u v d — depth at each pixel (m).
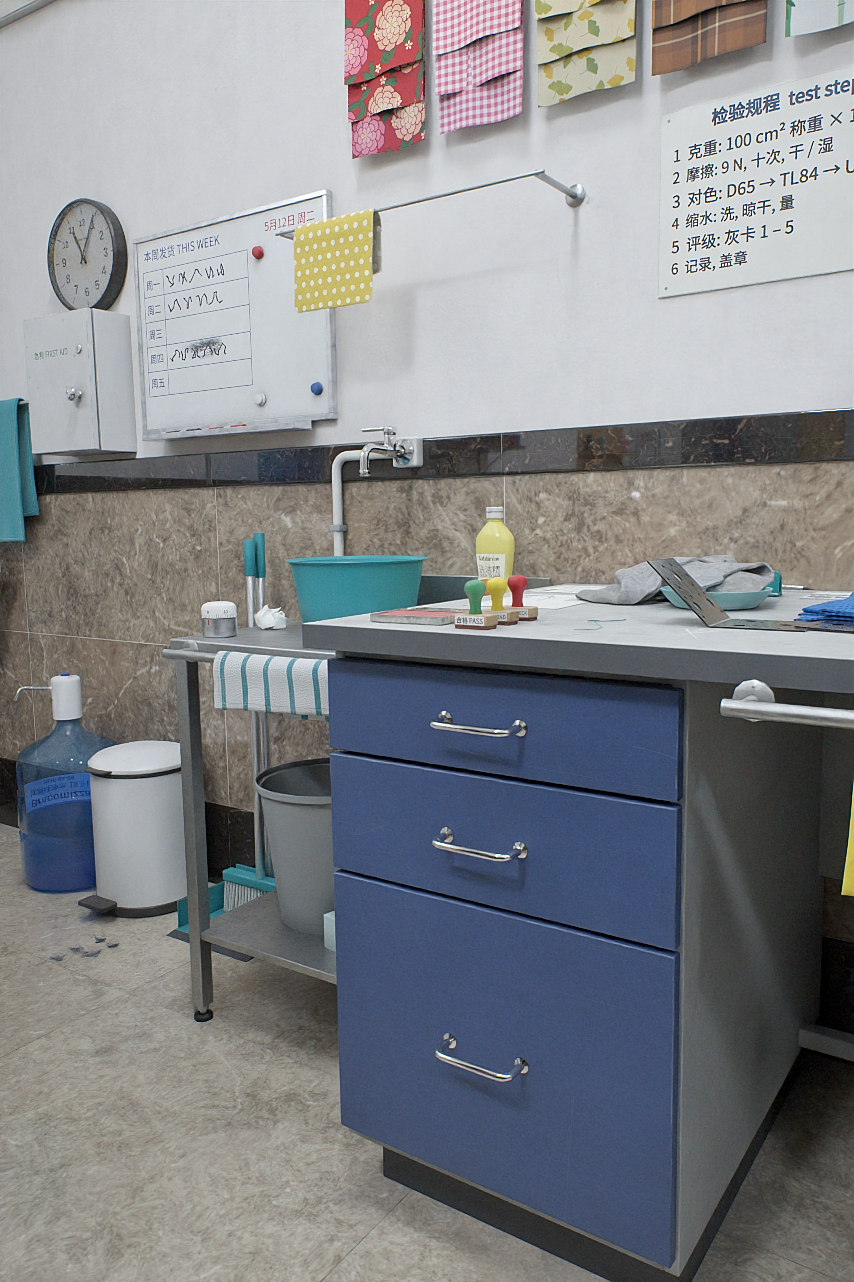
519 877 1.109
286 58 2.087
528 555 1.873
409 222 1.961
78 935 2.196
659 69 1.617
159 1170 1.401
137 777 2.240
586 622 1.170
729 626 1.089
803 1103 1.534
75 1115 1.534
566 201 1.765
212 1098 1.571
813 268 1.544
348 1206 1.322
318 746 2.238
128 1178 1.386
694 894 1.045
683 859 1.016
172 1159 1.424
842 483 1.542
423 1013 1.212
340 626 1.177
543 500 1.841
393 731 1.188
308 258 1.914
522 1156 1.152
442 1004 1.194
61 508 2.673
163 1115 1.529
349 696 1.221
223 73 2.191
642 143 1.679
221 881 2.472
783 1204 1.314
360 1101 1.291
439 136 1.900
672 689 0.984
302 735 2.262
